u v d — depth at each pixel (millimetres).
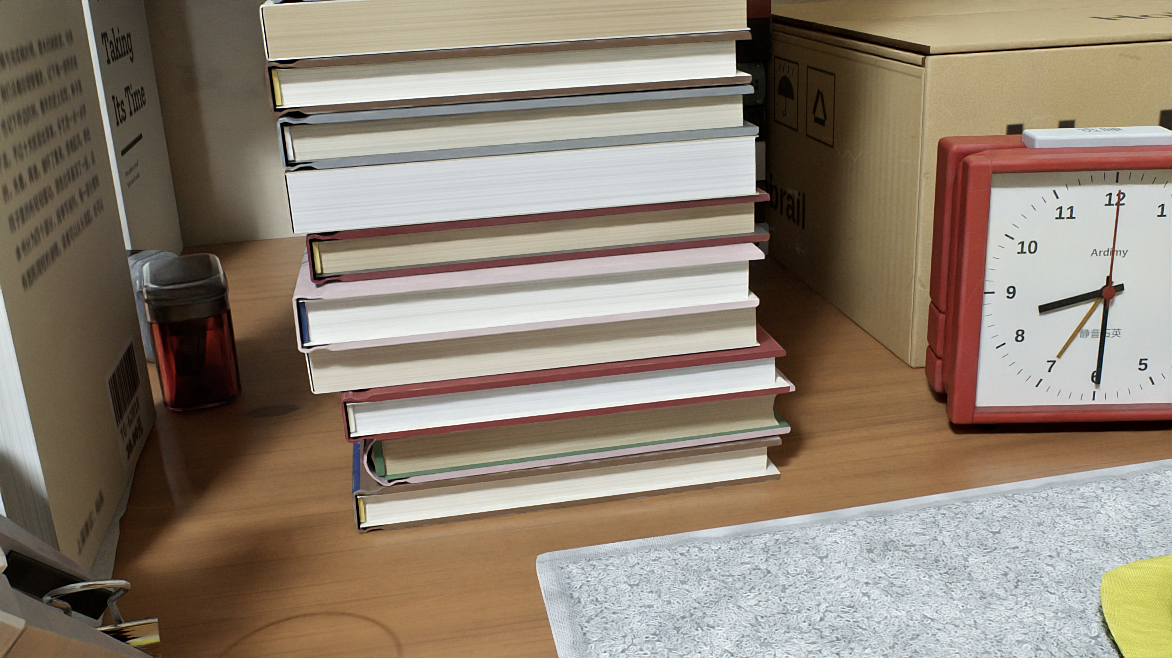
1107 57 453
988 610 308
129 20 633
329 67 331
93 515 362
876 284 510
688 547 346
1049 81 452
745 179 359
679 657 295
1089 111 459
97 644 265
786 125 604
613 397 370
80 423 359
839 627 304
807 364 493
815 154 567
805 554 339
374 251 347
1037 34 460
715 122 355
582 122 347
